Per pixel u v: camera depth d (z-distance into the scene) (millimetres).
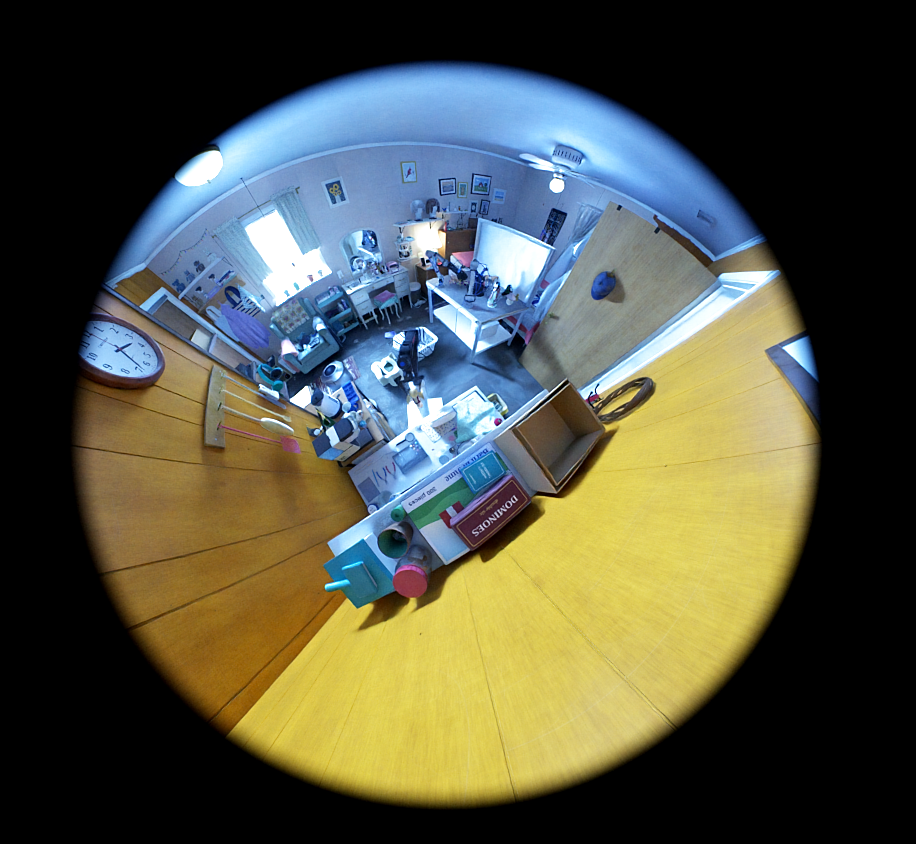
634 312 659
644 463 166
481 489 339
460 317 2143
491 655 89
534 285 1288
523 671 60
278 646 121
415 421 1949
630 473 181
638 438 219
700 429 94
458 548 322
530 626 102
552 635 79
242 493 301
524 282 1384
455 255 1907
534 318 1577
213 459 244
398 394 2051
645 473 152
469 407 1204
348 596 253
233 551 188
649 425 210
